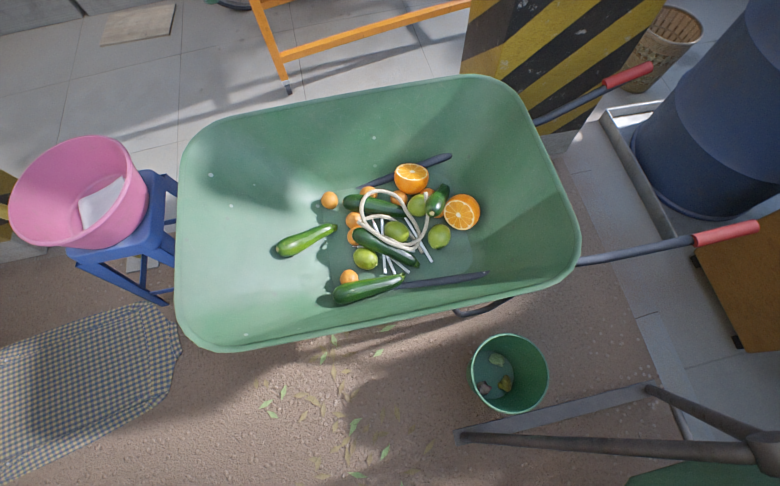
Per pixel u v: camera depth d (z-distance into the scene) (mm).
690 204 1264
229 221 813
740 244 1038
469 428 1072
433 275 927
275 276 836
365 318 669
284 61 1453
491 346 1097
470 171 982
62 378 1162
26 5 1796
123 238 851
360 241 878
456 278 884
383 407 1111
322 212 1005
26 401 1136
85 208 884
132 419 1114
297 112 857
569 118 1237
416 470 1041
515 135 840
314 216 986
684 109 1126
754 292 1021
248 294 772
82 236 731
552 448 735
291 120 869
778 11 810
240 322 716
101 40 1821
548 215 760
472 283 830
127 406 1124
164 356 1186
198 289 705
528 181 807
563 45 922
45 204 838
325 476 1041
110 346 1200
